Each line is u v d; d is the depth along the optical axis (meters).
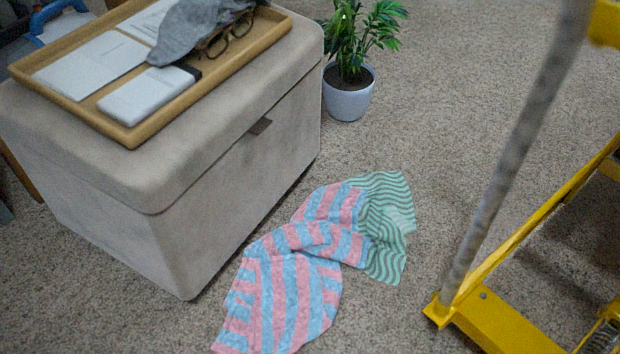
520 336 0.768
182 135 0.676
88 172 0.664
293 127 0.922
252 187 0.877
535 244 1.009
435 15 1.573
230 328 0.873
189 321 0.886
